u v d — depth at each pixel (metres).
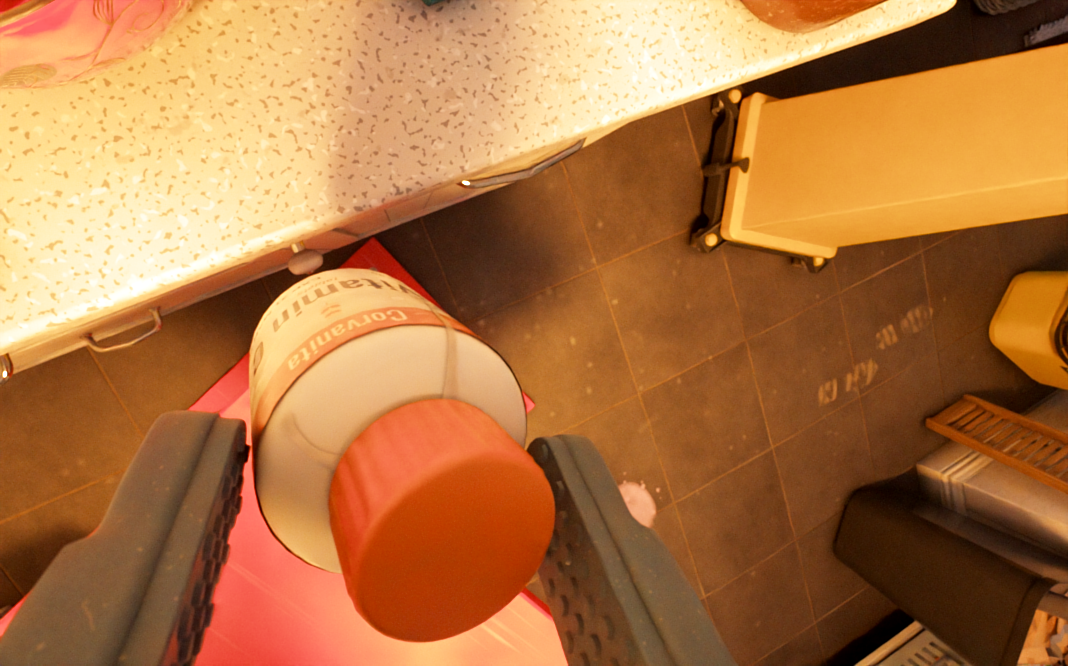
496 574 0.061
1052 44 0.846
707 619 0.060
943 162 0.671
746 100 1.013
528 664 0.256
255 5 0.157
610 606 0.060
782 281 1.265
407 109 0.175
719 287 1.213
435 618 0.057
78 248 0.153
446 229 1.009
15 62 0.097
